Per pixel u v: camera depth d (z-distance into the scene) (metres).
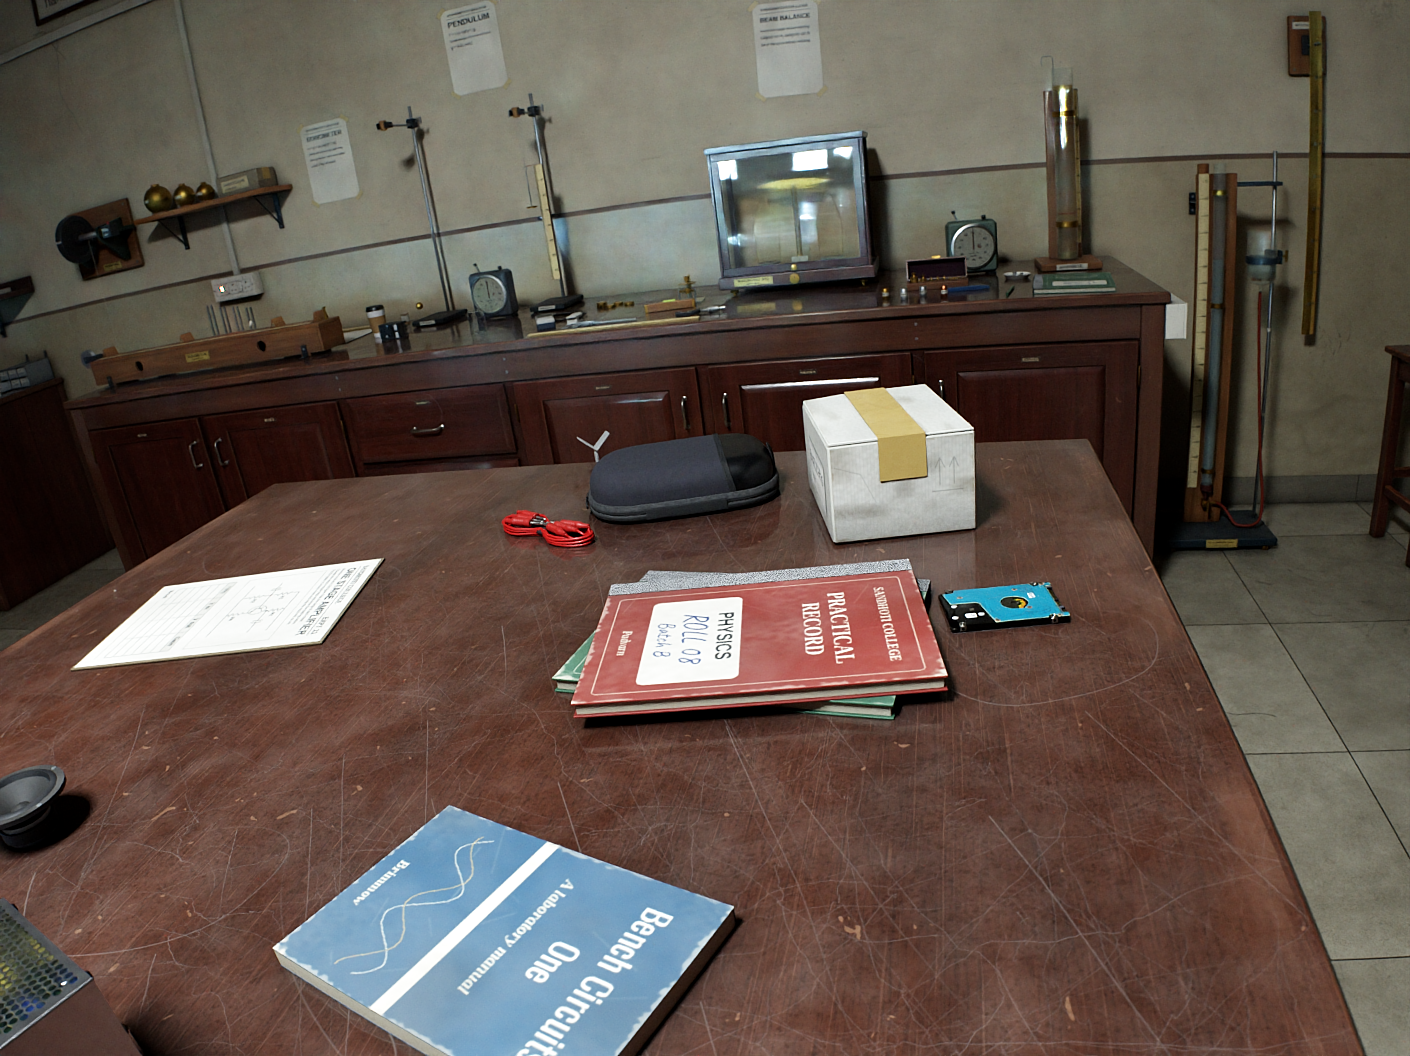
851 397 1.068
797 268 2.785
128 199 3.576
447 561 1.065
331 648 0.892
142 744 0.761
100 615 1.059
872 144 2.906
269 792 0.674
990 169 2.854
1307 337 2.819
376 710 0.770
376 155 3.281
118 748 0.759
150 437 3.071
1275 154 2.415
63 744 0.776
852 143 2.595
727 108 2.958
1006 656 0.721
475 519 1.188
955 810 0.564
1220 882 0.472
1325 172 2.595
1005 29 2.662
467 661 0.832
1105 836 0.522
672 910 0.500
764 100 2.920
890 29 2.741
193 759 0.730
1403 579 2.457
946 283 2.525
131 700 0.841
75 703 0.849
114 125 3.446
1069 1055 0.394
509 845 0.568
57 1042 0.345
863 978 0.456
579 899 0.517
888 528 0.953
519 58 3.027
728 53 2.881
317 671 0.850
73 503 4.120
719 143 3.012
